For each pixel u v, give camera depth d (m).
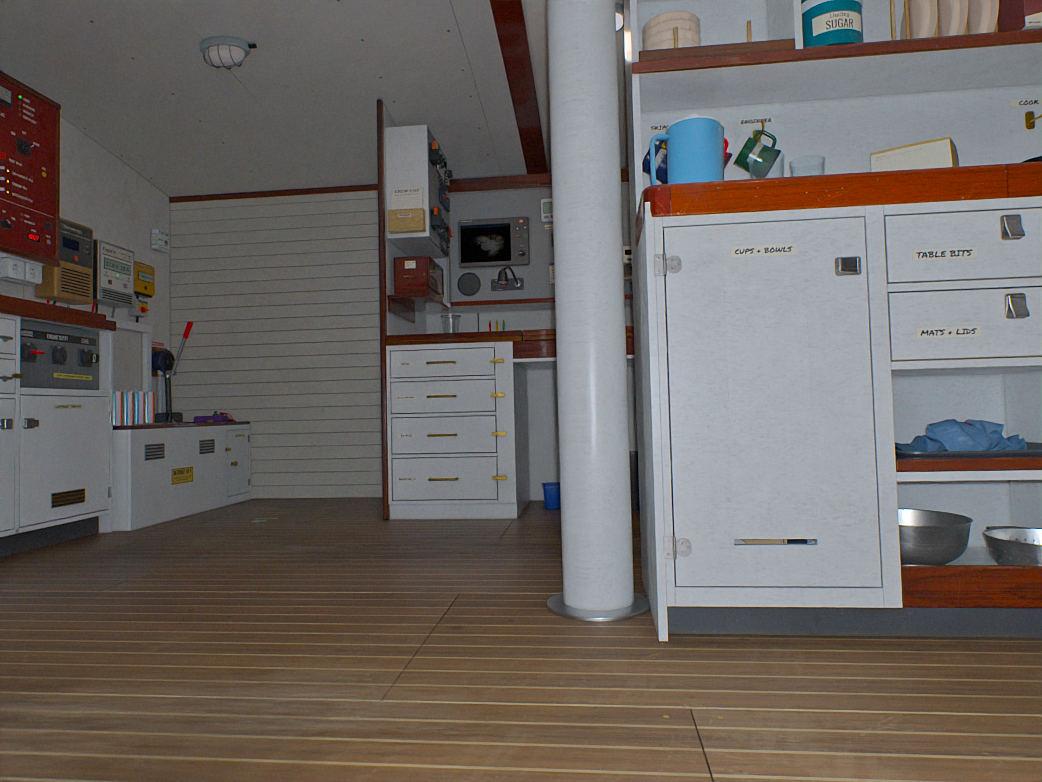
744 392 1.352
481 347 2.961
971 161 1.780
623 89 3.019
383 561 2.144
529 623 1.485
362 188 3.856
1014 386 1.704
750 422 1.348
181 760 0.927
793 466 1.336
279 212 3.912
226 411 3.898
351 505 3.483
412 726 1.011
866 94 1.803
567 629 1.438
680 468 1.360
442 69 2.865
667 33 1.702
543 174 3.444
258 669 1.254
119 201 3.562
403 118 3.228
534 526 2.719
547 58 2.800
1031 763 0.866
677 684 1.139
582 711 1.047
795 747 0.921
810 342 1.342
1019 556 1.375
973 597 1.290
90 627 1.535
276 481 3.848
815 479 1.330
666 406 1.368
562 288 1.596
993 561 1.583
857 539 1.317
